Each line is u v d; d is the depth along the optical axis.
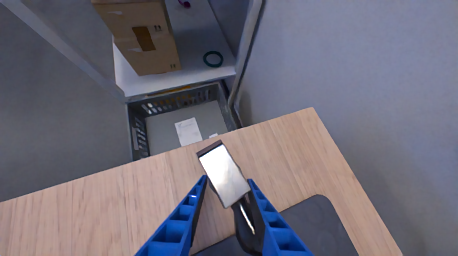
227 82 1.066
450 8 0.157
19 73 1.063
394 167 0.245
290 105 0.461
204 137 0.703
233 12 0.661
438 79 0.178
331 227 0.146
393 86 0.219
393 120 0.230
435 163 0.199
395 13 0.196
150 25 0.473
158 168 0.151
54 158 0.878
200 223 0.137
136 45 0.503
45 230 0.122
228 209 0.144
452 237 0.202
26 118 0.947
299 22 0.345
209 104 0.777
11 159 0.848
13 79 1.039
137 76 0.636
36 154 0.874
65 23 1.299
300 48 0.363
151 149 0.652
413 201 0.233
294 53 0.386
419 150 0.211
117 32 0.462
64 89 1.056
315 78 0.346
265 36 0.485
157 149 0.655
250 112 0.799
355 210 0.158
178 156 0.158
